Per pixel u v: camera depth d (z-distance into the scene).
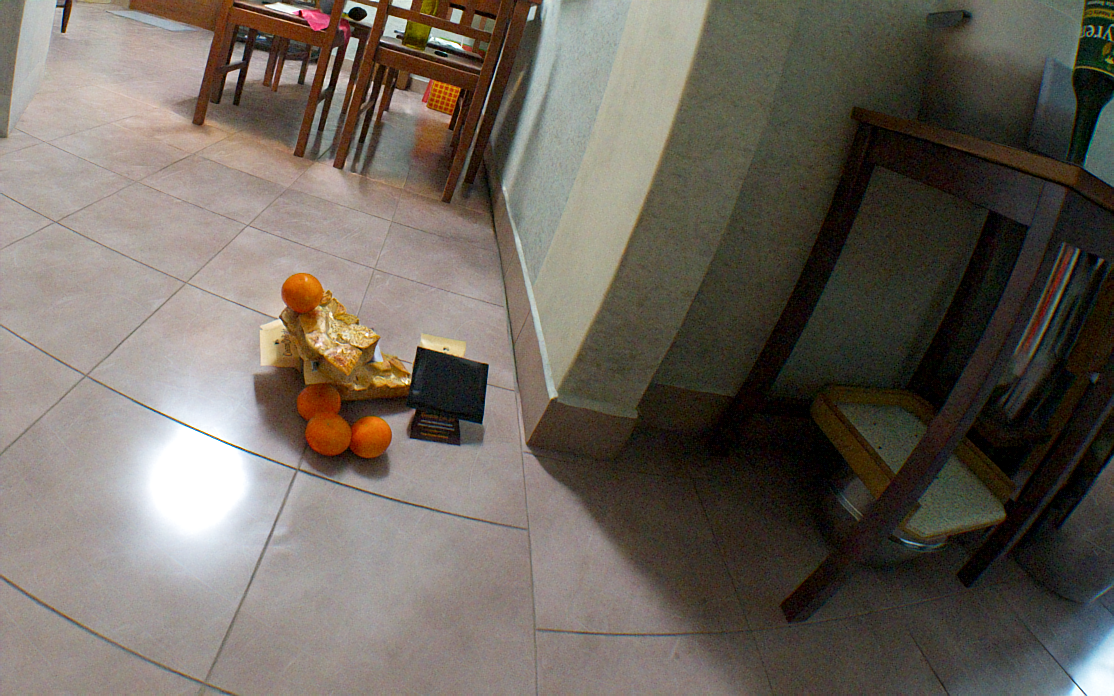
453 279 1.213
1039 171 0.270
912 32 0.618
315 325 0.699
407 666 0.326
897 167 0.526
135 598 0.337
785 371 0.716
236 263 1.035
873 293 0.670
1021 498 0.268
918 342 0.651
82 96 1.766
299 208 1.395
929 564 0.338
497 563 0.471
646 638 0.352
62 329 0.682
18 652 0.233
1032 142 0.350
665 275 0.638
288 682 0.291
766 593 0.386
